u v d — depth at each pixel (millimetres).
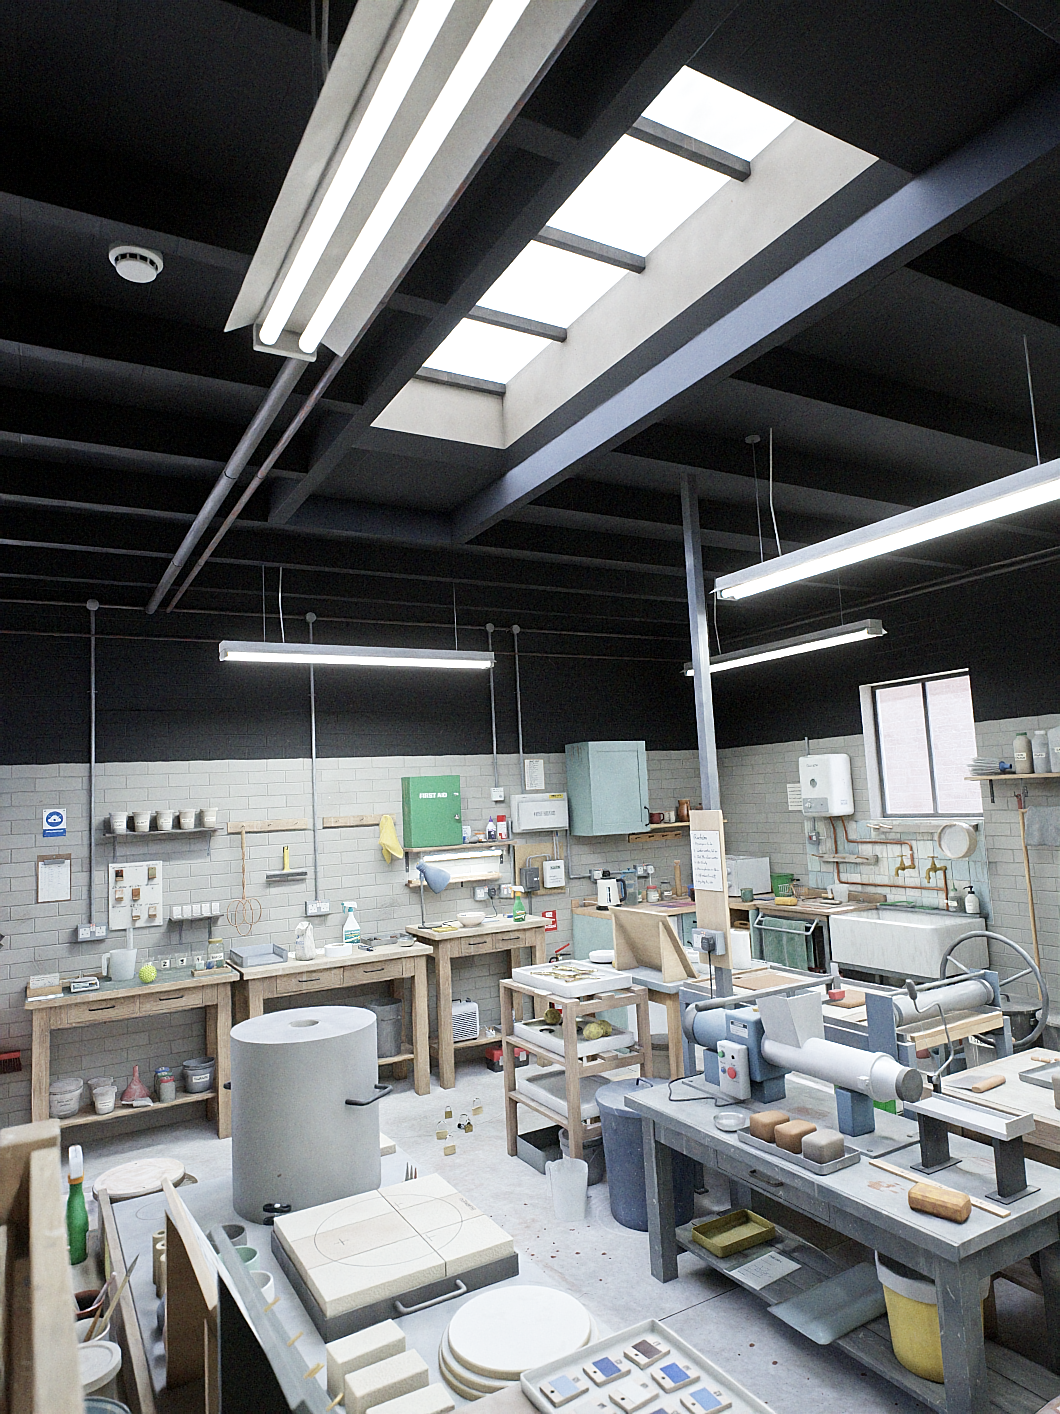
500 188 1960
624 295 3025
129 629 5094
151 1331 1563
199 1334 1430
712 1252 3001
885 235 2106
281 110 1759
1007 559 5085
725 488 4116
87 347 2365
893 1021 2893
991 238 2297
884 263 2129
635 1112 3442
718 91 2251
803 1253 2974
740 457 3538
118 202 1844
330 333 1512
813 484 3736
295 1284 1663
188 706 5206
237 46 1607
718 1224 3162
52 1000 4282
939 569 5463
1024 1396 2240
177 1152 4482
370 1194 1918
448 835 5772
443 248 2224
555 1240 3403
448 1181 3980
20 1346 708
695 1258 3222
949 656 5400
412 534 4151
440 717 6005
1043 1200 2248
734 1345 2709
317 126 1037
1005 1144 2285
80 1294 1646
